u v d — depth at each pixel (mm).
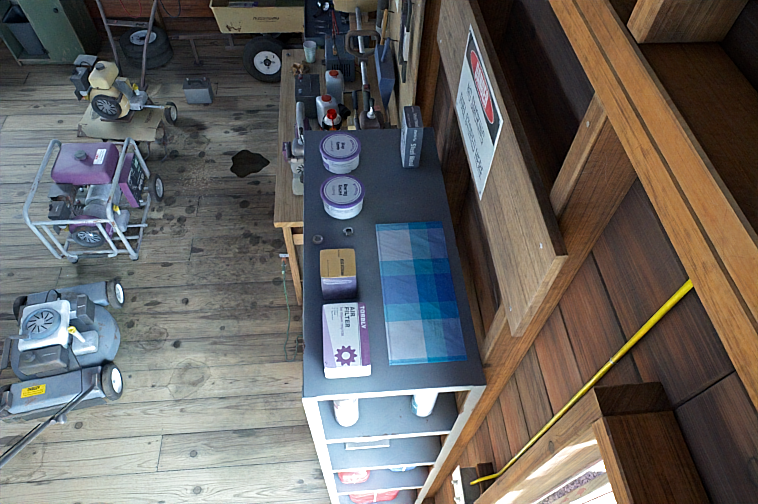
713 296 409
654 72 475
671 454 580
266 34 4629
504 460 1316
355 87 3058
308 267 1270
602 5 555
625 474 566
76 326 2835
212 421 2739
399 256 1299
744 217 376
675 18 478
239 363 2936
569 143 853
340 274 1143
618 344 730
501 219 894
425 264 1288
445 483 2197
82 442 2646
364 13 2795
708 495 558
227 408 2783
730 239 387
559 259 679
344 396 1095
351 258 1169
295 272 2858
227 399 2812
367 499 2368
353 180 1361
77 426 2692
